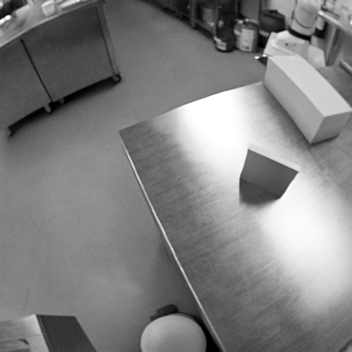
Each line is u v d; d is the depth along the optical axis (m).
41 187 1.566
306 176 0.462
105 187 1.522
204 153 0.511
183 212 0.447
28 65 1.447
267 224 0.419
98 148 1.695
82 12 1.326
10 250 1.324
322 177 0.457
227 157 0.502
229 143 0.520
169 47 2.378
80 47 1.571
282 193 0.431
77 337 0.405
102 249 1.312
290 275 0.364
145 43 2.484
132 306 1.134
